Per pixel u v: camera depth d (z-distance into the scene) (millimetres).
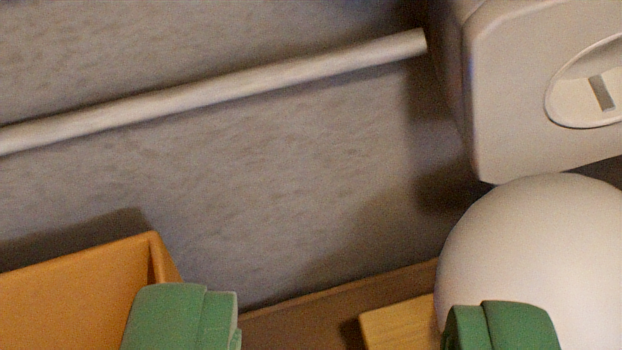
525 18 306
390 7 359
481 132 345
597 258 317
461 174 449
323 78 380
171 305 128
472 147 355
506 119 343
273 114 389
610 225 322
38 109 358
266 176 418
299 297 487
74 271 397
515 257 320
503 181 372
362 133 411
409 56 356
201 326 126
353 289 485
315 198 437
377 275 487
